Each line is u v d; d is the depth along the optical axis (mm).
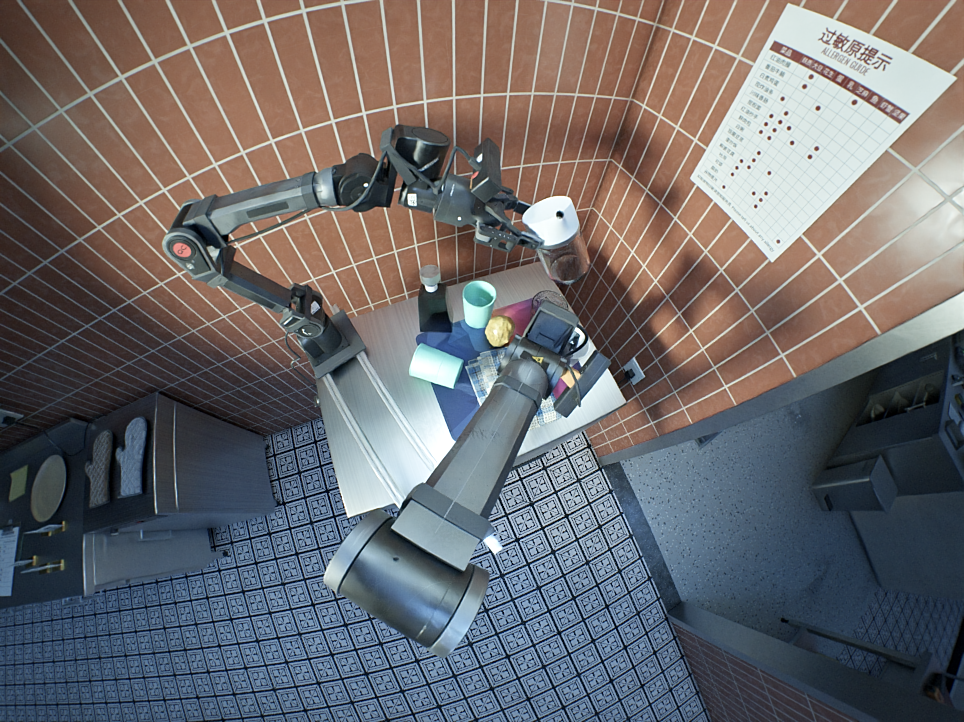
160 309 588
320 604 1187
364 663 1058
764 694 548
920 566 774
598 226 1011
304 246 692
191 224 282
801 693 413
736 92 374
